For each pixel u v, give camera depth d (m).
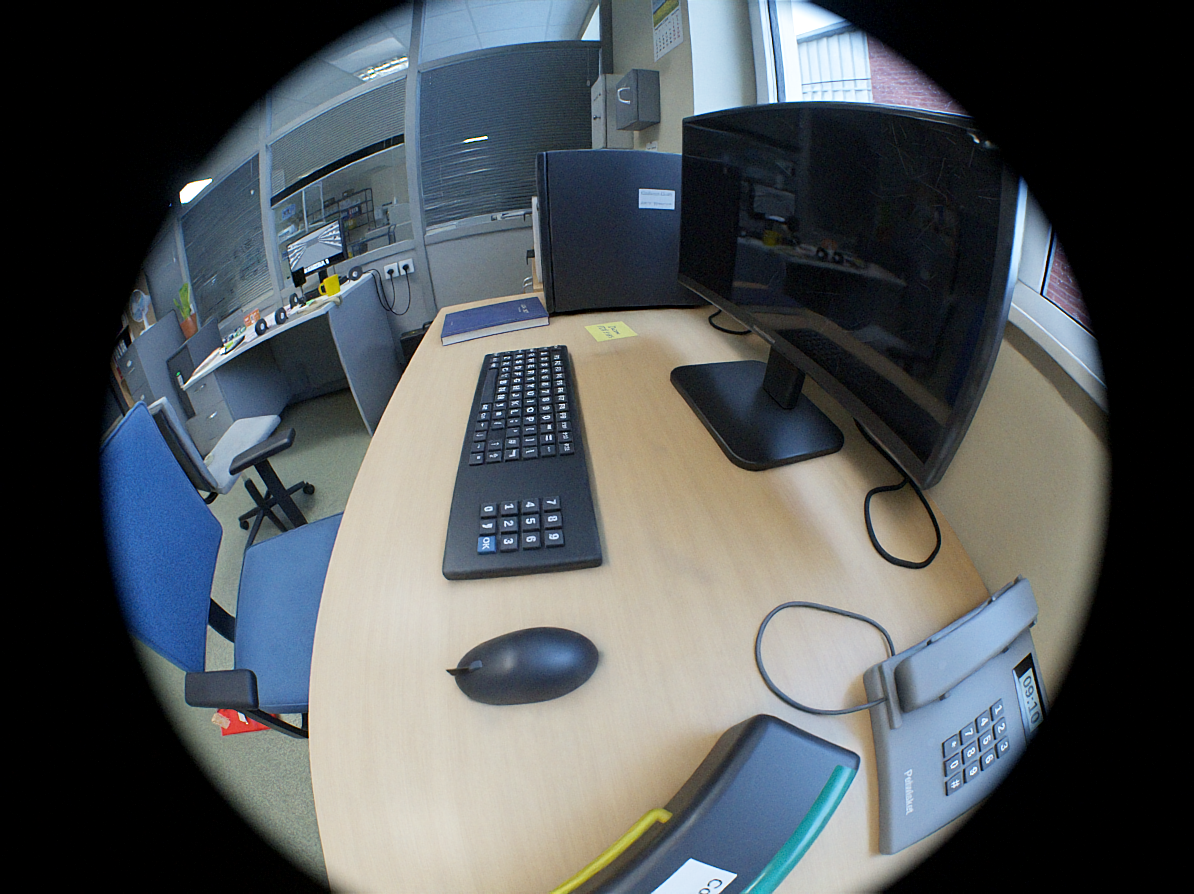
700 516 0.339
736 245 0.389
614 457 0.400
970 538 0.277
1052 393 0.126
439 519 0.338
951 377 0.168
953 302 0.145
